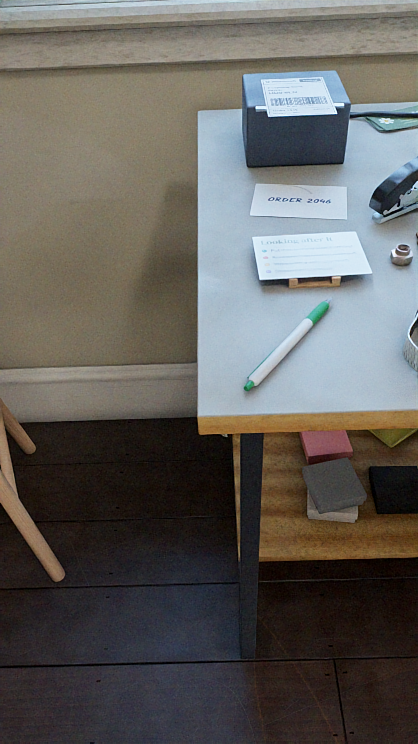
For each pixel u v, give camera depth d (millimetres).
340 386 505
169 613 1169
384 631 1130
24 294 1291
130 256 1231
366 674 1079
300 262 613
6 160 1096
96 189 1135
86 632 1149
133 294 1294
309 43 958
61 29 924
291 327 560
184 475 1396
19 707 1061
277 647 1117
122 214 1169
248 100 746
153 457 1436
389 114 866
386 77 1008
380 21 938
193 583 1211
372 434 1180
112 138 1072
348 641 1120
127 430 1497
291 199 723
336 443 1131
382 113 867
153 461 1429
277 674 1084
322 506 1008
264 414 487
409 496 1045
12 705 1063
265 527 1044
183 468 1410
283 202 718
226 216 702
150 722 1037
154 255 1230
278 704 1049
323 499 1013
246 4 904
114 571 1235
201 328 563
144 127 1059
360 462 1134
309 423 493
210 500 1346
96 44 956
